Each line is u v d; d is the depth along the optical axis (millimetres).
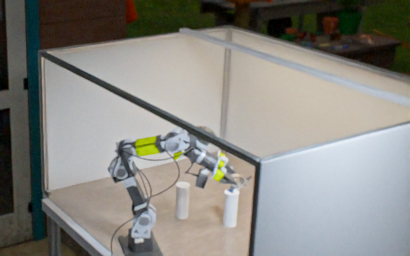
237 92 3193
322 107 2763
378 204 1989
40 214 4307
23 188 4216
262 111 3069
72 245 4304
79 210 2771
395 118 2475
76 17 4053
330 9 8028
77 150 2947
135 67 2971
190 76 3135
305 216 1842
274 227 1793
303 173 1788
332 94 2707
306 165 1785
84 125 2927
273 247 1814
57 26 4008
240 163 3214
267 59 2585
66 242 4338
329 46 5536
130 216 2725
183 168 3159
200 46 3114
